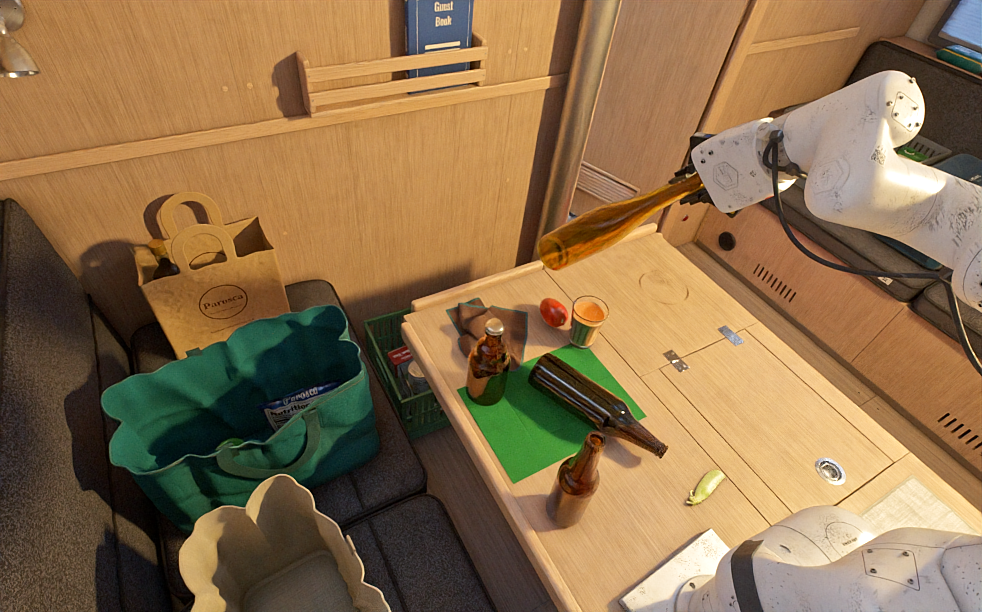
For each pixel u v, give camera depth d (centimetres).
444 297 114.8
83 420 92.6
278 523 88.4
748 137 63.3
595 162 239.3
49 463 76.3
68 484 79.1
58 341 95.0
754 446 97.2
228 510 77.5
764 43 184.3
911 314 182.8
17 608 58.9
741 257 236.4
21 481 68.7
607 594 77.8
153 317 139.4
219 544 82.2
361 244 157.4
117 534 89.2
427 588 100.0
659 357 110.0
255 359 103.4
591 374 105.4
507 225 183.8
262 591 97.1
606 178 239.8
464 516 156.2
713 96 193.3
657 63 198.6
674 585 77.8
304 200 138.0
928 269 182.1
